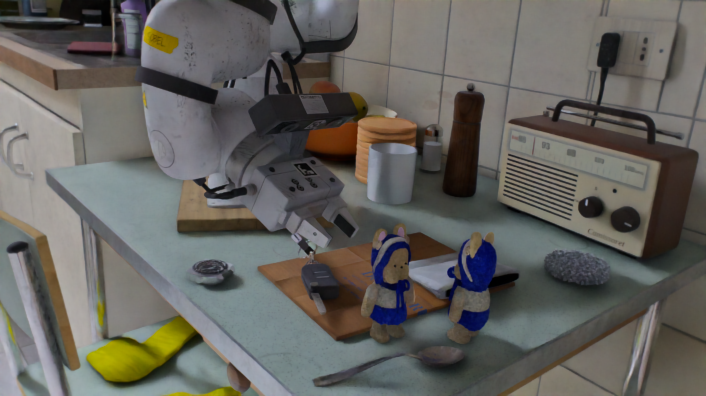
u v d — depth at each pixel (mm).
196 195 858
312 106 556
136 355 979
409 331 573
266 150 581
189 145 558
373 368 513
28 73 1171
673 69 831
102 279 1045
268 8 572
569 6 932
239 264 691
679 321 882
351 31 782
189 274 643
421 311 602
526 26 995
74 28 1896
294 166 593
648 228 740
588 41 918
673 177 725
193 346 1058
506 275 653
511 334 579
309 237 557
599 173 776
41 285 609
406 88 1232
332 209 598
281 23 768
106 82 1097
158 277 664
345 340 552
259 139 582
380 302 542
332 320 575
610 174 764
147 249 717
